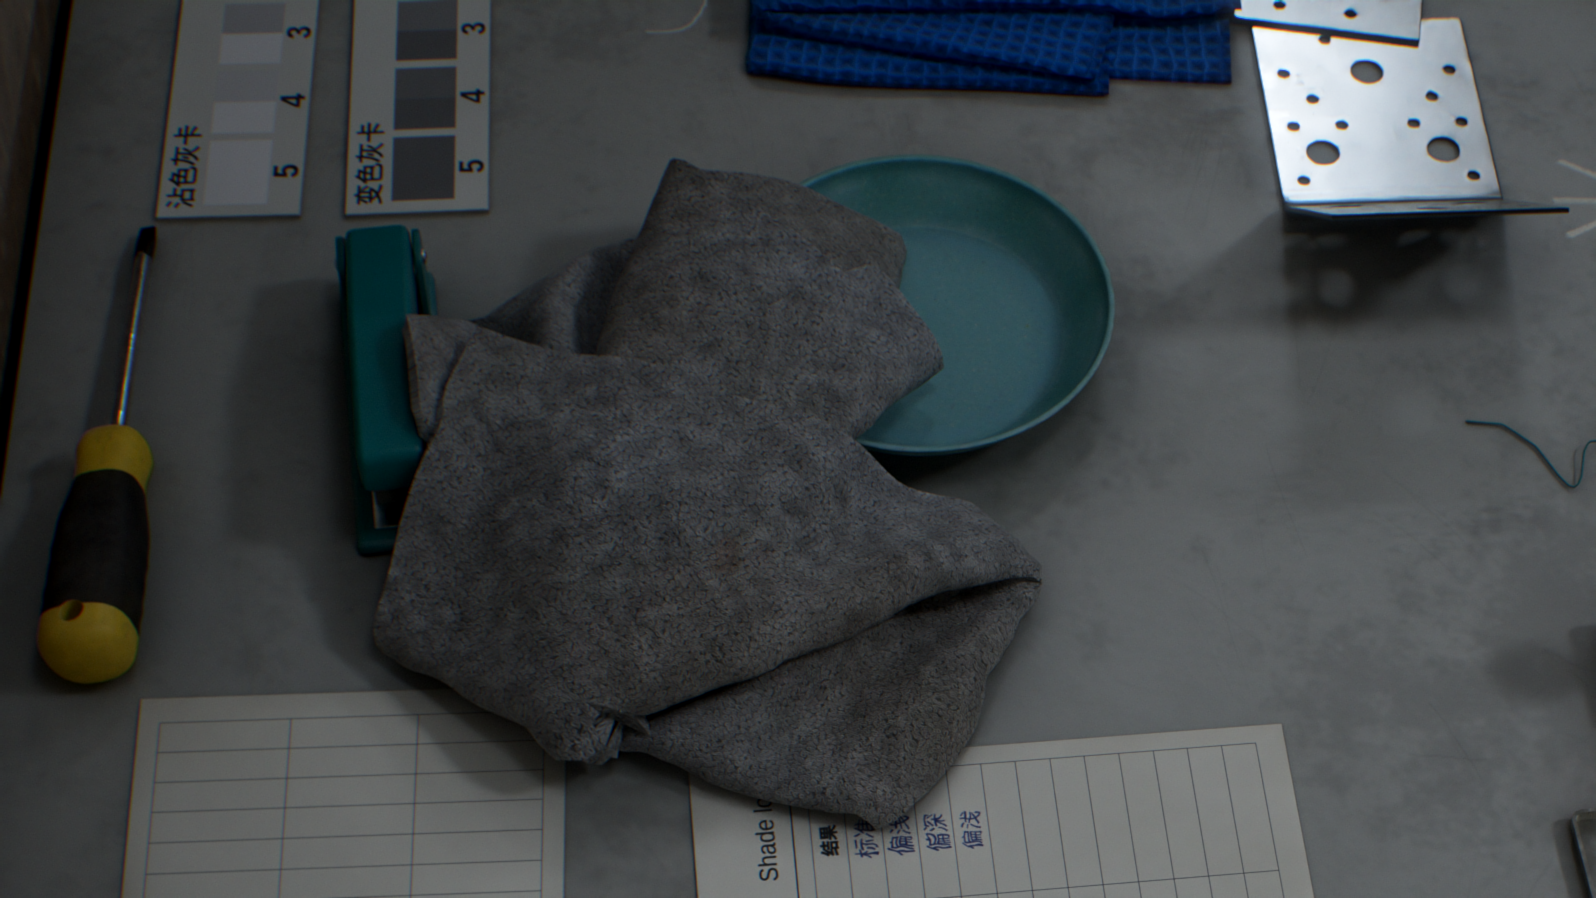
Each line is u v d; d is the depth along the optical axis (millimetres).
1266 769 1100
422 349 1088
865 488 1105
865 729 1078
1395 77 1280
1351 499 1166
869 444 1127
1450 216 1245
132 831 1047
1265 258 1225
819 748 1075
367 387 1090
